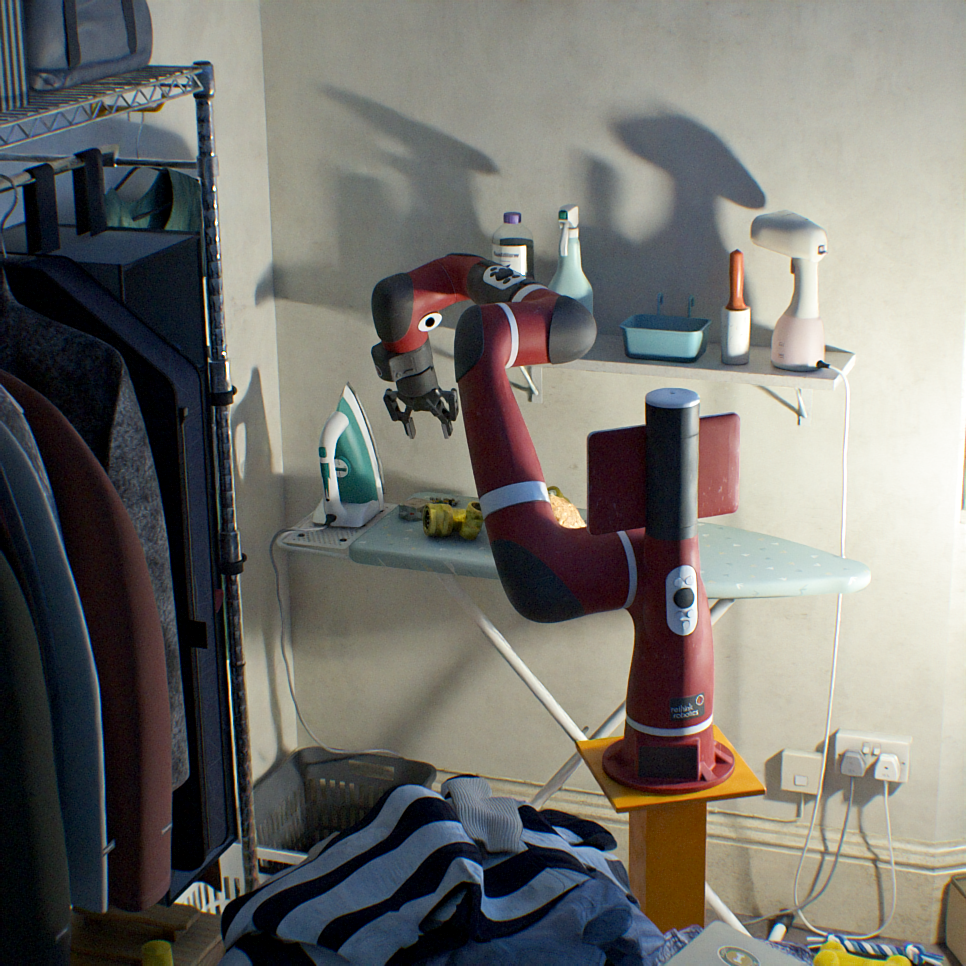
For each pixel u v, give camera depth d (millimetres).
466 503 4197
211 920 3355
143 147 3739
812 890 4242
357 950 2222
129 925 3342
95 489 2562
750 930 4253
